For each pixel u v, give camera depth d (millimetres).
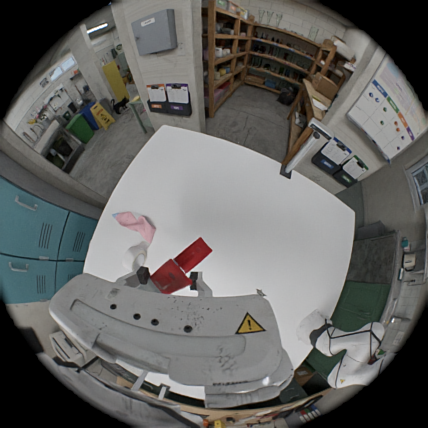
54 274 272
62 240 348
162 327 60
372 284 562
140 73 620
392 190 734
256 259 455
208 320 71
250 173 551
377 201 1082
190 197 515
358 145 509
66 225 369
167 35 263
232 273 441
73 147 1413
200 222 489
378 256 620
